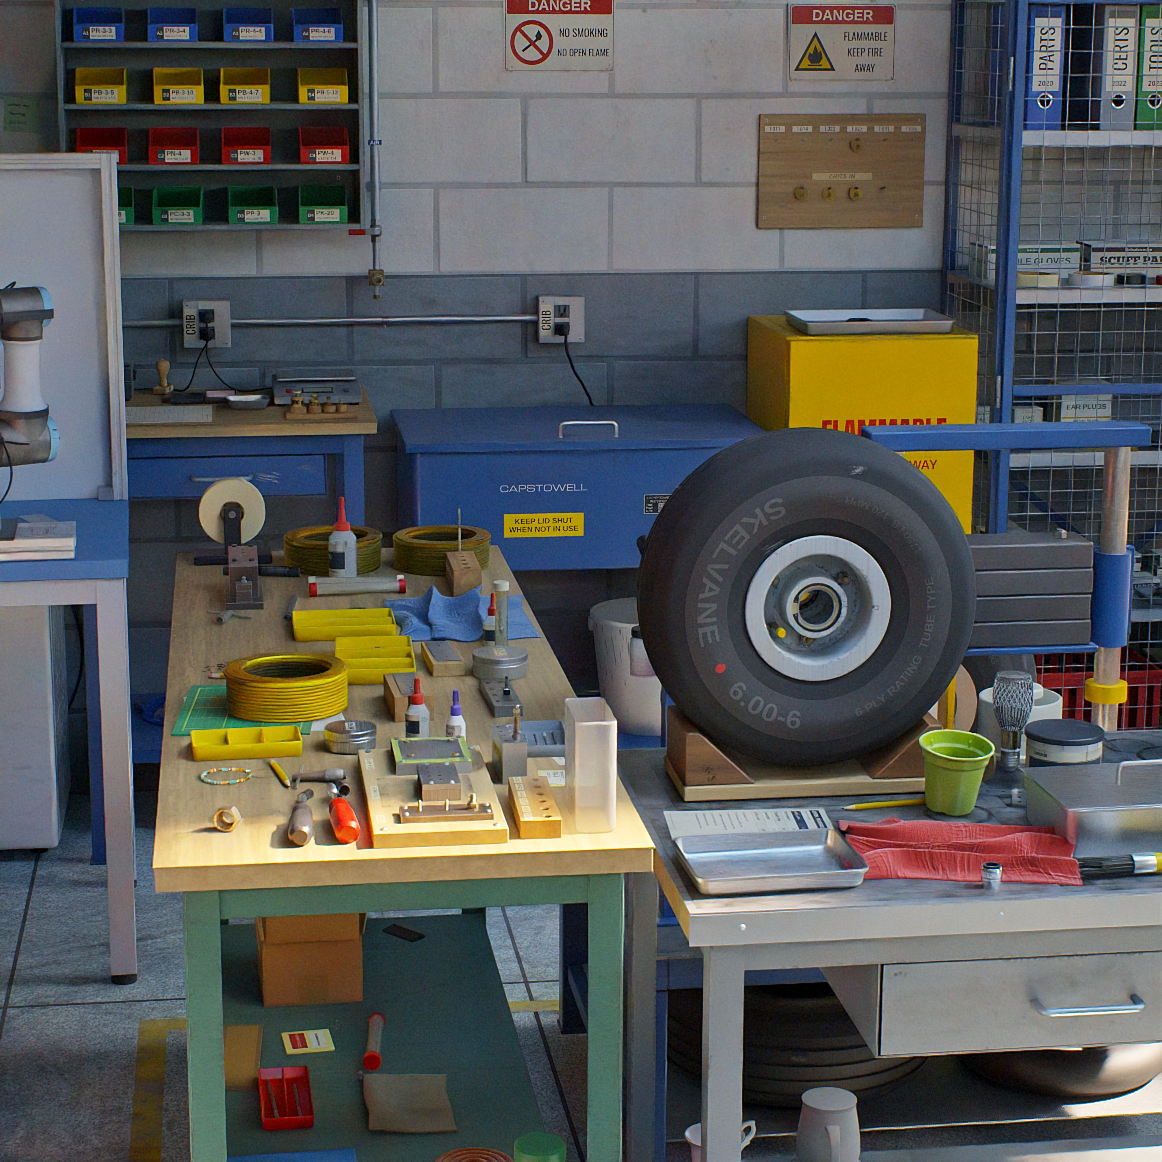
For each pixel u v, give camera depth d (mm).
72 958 4880
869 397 5493
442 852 2787
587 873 2809
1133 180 5923
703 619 3171
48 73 5552
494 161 5727
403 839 2800
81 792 5907
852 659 3219
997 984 2950
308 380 5580
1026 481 6065
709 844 3021
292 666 3403
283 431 5249
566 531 5391
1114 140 5451
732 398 5921
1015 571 3655
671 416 5674
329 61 5623
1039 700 3487
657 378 5886
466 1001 4099
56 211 5005
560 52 5692
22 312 4530
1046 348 6000
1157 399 5574
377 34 5583
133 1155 4039
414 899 2820
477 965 4254
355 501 5330
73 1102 4236
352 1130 3624
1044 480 6050
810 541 3178
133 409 5400
